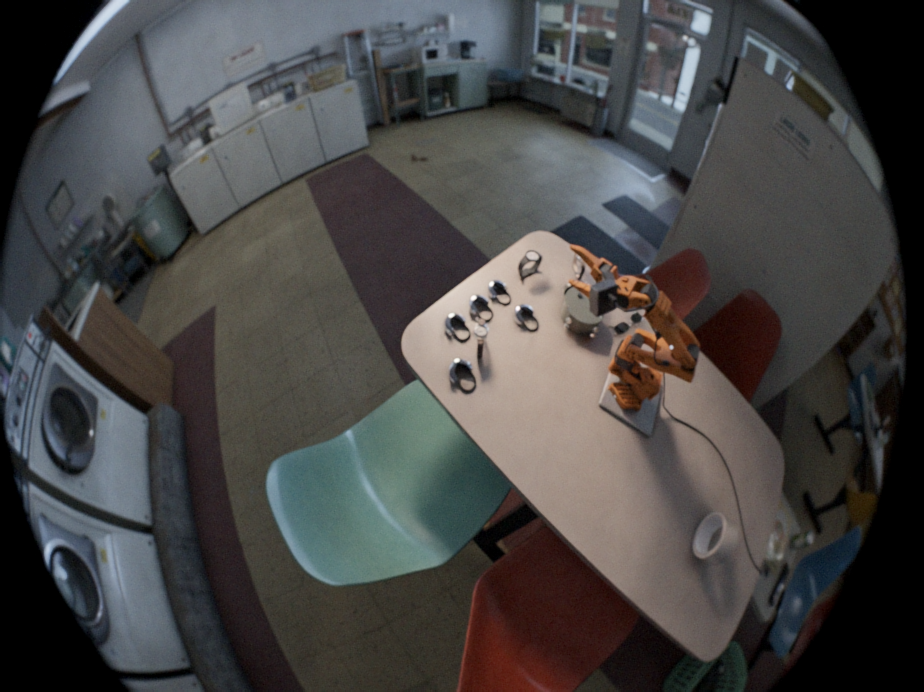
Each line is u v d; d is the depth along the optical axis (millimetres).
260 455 1155
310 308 1687
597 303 362
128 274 2056
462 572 892
